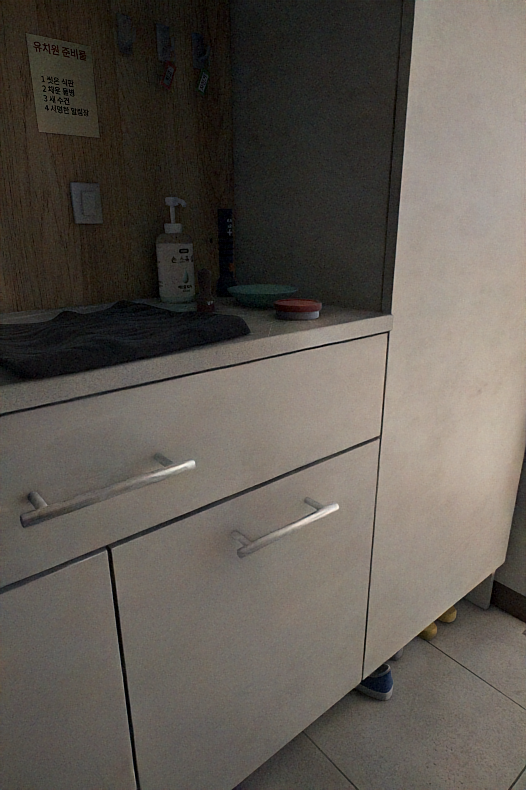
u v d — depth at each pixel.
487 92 0.755
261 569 0.698
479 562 1.193
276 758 0.986
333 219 0.785
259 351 0.587
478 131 0.765
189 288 0.842
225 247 0.884
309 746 1.009
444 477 0.974
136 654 0.593
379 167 0.702
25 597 0.486
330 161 0.766
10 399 0.425
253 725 0.777
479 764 0.974
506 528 1.249
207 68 0.862
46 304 0.791
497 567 1.277
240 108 0.895
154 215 0.867
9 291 0.753
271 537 0.630
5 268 0.742
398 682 1.147
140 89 0.801
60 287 0.798
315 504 0.705
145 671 0.608
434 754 0.992
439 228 0.763
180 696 0.658
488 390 1.001
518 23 0.762
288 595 0.752
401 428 0.834
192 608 0.632
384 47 0.659
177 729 0.670
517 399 1.100
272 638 0.753
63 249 0.787
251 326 0.652
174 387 0.535
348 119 0.725
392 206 0.701
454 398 0.922
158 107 0.825
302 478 0.705
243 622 0.701
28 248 0.755
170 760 0.676
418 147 0.687
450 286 0.822
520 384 1.090
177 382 0.535
